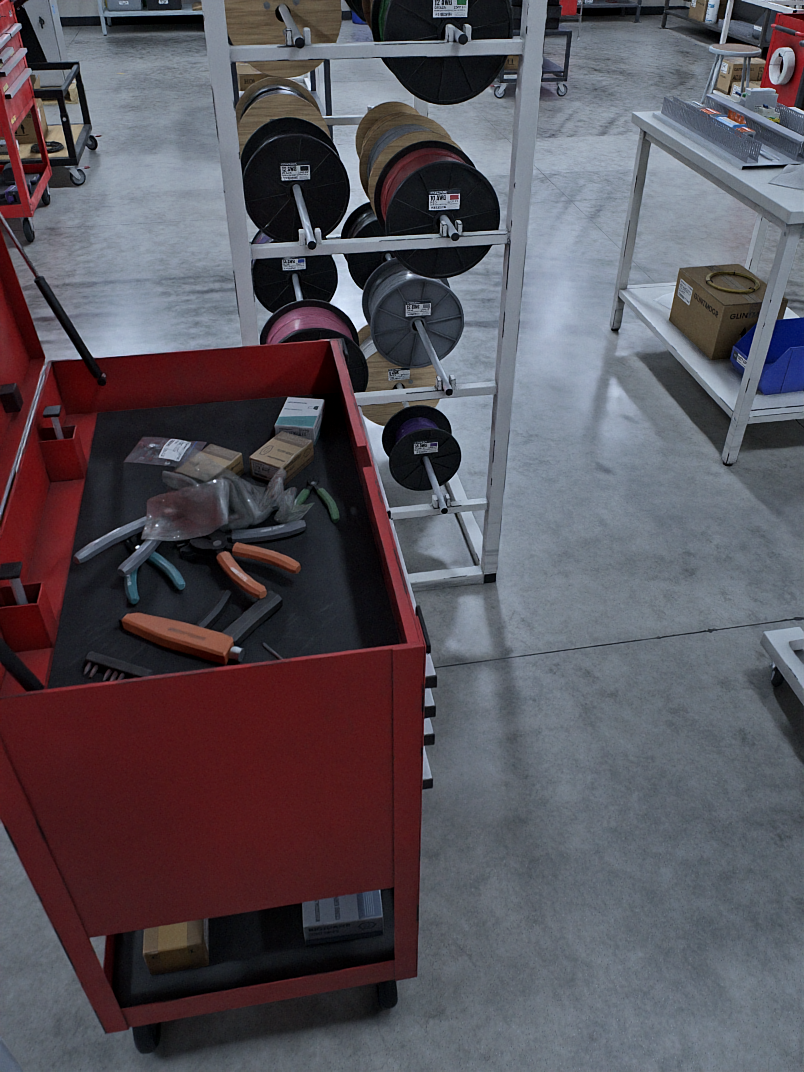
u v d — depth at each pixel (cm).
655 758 208.4
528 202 189.8
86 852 114.5
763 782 203.2
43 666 113.7
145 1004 142.5
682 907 179.0
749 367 284.5
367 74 830.5
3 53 430.9
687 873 185.0
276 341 218.8
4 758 100.5
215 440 156.7
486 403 340.3
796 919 177.1
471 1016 161.9
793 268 453.9
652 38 1009.2
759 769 206.1
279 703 103.9
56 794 106.4
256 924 158.4
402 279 241.5
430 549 269.5
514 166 185.3
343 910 153.9
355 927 154.0
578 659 233.6
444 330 247.0
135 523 133.4
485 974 168.0
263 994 147.1
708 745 211.5
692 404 341.3
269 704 103.6
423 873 184.5
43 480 142.3
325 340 164.4
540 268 449.8
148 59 882.4
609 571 262.1
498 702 221.7
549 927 175.5
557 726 215.8
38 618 112.8
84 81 798.3
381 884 132.6
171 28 1034.6
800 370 303.7
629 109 728.7
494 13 175.0
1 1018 160.6
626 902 179.8
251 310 193.1
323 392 170.8
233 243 183.5
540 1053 156.9
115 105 724.6
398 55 168.1
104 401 163.4
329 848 124.2
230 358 162.9
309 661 100.5
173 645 115.1
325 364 167.2
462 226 191.2
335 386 170.5
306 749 109.9
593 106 735.6
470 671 229.9
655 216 515.7
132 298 415.9
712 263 458.0
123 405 164.6
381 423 296.9
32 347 155.1
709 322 324.9
